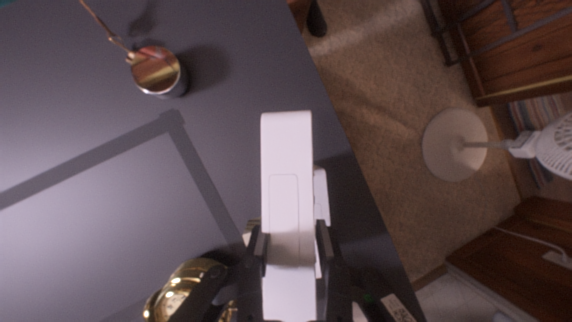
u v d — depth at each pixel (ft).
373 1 3.711
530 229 3.957
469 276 3.725
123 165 0.986
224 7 0.996
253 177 1.069
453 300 4.369
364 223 1.167
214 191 1.048
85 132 0.955
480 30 3.470
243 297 0.282
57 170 0.949
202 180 1.037
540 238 3.701
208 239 1.061
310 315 0.411
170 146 1.007
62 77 0.927
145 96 0.978
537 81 3.093
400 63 3.855
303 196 0.427
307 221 0.423
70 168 0.956
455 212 4.225
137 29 0.954
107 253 1.003
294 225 0.426
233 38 1.011
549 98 4.316
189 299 0.292
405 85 3.897
